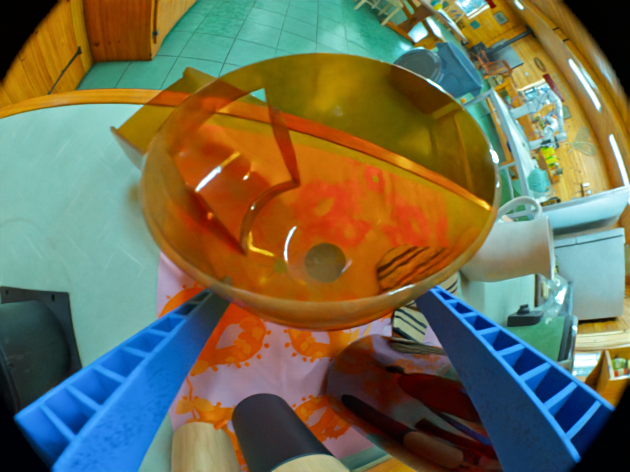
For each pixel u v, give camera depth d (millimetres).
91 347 103
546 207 1069
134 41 692
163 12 637
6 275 62
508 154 2877
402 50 2136
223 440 118
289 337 171
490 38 4061
